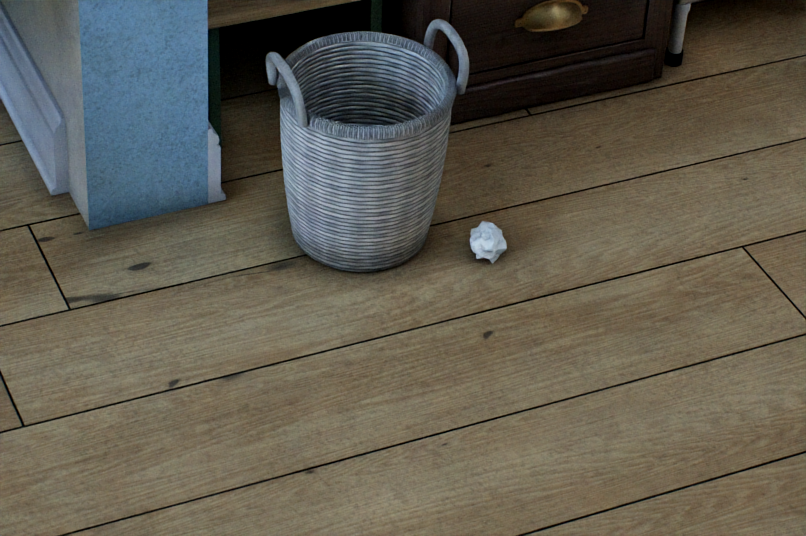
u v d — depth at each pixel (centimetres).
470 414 267.9
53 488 254.2
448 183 305.2
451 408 268.6
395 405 268.5
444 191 303.7
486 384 272.4
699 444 265.7
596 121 319.0
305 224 285.7
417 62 287.3
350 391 270.1
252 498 254.6
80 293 282.3
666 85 327.5
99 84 279.2
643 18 320.3
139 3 274.3
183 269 287.2
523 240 295.8
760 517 256.4
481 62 312.3
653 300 287.1
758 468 263.0
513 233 296.9
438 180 285.1
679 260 294.1
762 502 258.4
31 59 301.8
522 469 260.7
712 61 333.2
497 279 288.9
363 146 272.8
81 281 284.2
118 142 285.9
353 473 258.7
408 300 284.5
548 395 271.4
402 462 260.6
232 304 282.1
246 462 259.3
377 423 265.8
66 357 272.3
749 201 305.4
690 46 336.2
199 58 283.3
